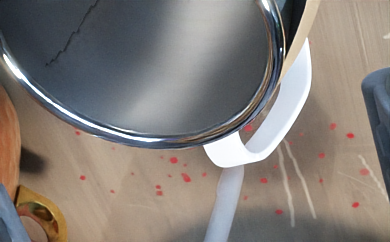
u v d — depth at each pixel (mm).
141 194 322
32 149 319
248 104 153
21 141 317
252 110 153
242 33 194
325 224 310
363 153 280
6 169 277
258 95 150
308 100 270
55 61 177
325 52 255
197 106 178
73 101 172
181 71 190
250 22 196
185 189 314
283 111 200
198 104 178
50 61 175
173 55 194
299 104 201
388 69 72
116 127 168
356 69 256
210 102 178
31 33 174
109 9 197
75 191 331
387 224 302
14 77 161
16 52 165
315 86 265
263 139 187
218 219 322
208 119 171
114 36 193
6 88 299
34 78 166
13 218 75
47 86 169
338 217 306
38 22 178
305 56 213
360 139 276
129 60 190
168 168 308
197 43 197
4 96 290
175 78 188
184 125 172
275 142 184
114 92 181
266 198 307
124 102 179
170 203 322
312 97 268
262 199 308
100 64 186
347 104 267
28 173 330
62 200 337
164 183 315
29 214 309
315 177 294
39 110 303
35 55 172
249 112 153
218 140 161
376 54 251
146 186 318
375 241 310
